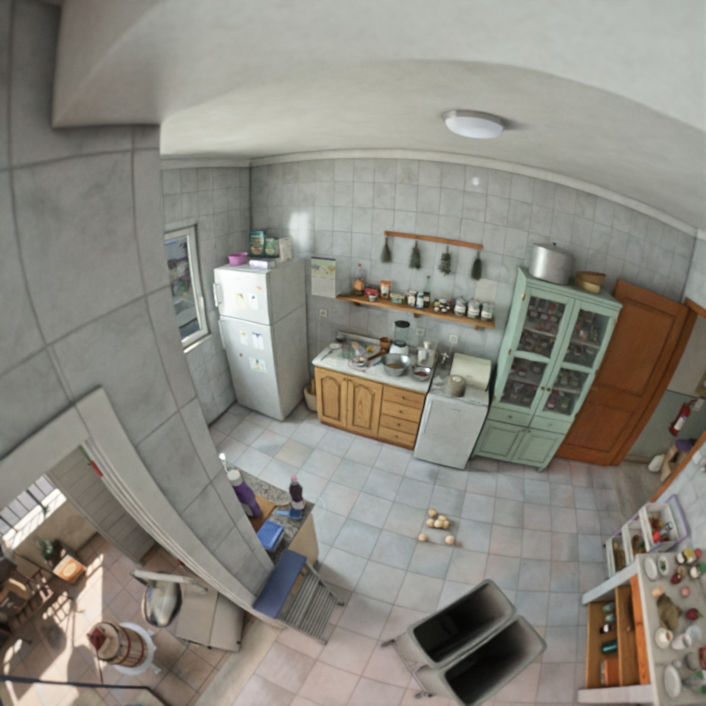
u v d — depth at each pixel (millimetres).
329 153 2442
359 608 1517
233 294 2729
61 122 162
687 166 475
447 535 2074
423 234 2518
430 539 2053
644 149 579
